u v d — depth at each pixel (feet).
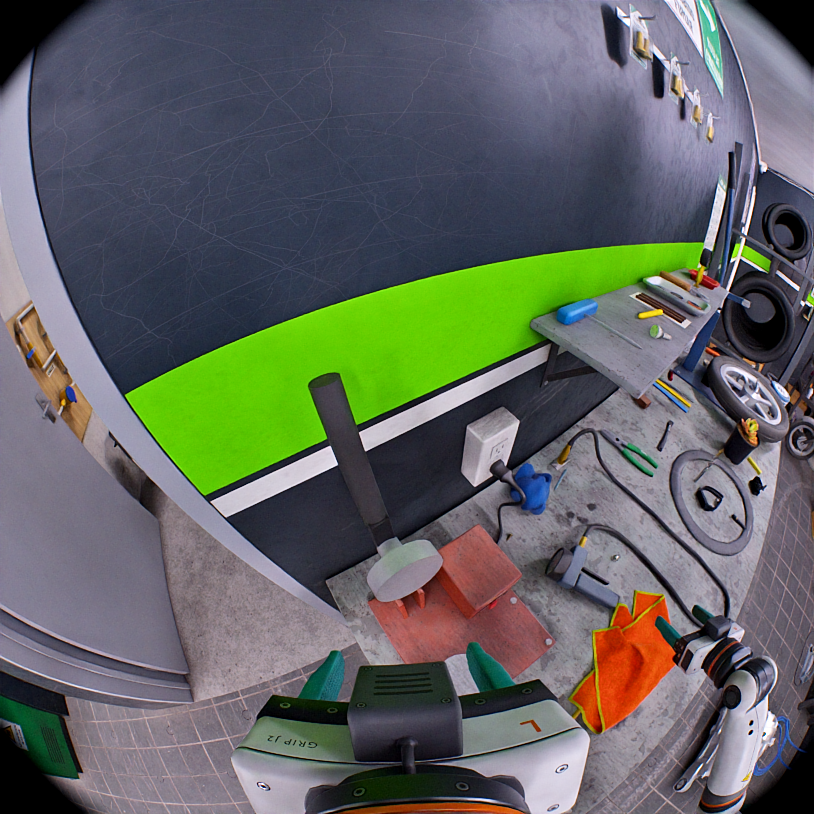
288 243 0.597
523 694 0.267
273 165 0.471
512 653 1.263
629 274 1.561
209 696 2.546
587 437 2.345
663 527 1.678
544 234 0.992
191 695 2.473
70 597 1.494
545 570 1.598
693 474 1.956
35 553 1.264
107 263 0.376
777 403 2.051
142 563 3.356
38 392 2.106
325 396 0.652
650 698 0.894
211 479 0.830
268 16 0.221
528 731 0.189
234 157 0.416
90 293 0.379
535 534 1.802
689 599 1.268
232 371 0.694
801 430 4.585
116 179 0.293
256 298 0.630
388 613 1.470
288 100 0.390
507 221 0.874
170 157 0.340
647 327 1.230
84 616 1.547
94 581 2.054
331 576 1.683
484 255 0.914
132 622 2.322
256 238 0.550
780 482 4.168
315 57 0.342
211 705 2.448
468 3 0.324
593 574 1.482
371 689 0.229
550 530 1.810
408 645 1.337
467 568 1.355
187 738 1.891
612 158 0.908
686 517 1.677
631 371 0.981
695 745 1.254
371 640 1.386
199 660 2.937
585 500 1.939
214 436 0.760
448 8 0.330
